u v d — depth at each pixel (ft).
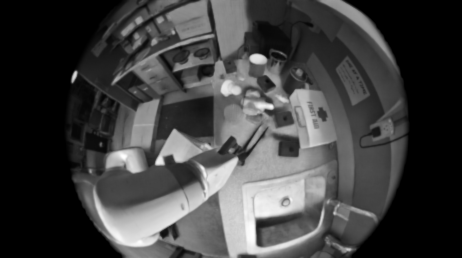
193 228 3.165
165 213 0.204
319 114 1.118
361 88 0.604
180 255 1.945
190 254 2.266
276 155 1.245
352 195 0.639
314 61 1.415
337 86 1.067
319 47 1.139
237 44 2.670
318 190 1.176
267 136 1.315
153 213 0.168
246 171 1.209
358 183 0.613
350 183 0.762
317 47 1.189
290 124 1.231
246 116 1.397
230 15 1.648
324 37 0.897
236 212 1.057
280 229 1.202
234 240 0.904
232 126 1.367
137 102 4.914
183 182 0.334
